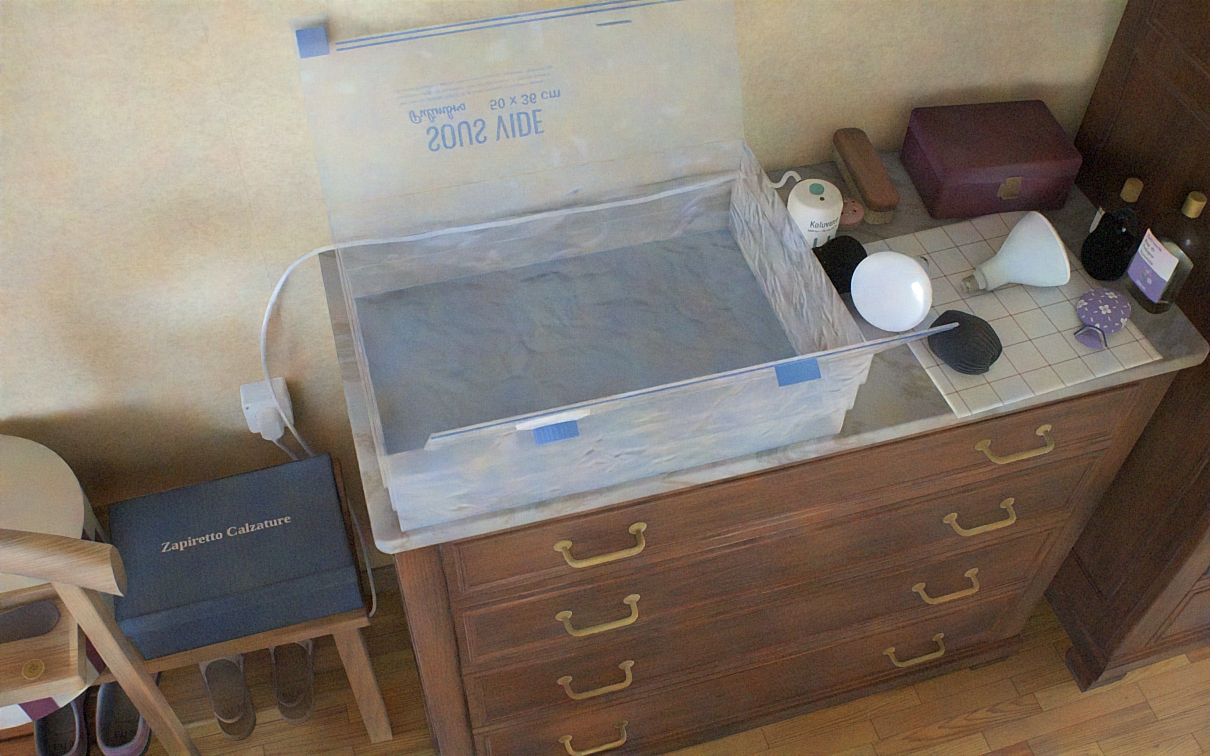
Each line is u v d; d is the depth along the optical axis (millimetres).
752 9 1422
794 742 1980
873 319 1407
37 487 1496
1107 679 1995
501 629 1446
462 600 1368
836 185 1592
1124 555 1827
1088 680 1993
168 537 1567
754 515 1408
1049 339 1407
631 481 1261
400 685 2042
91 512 1513
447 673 1496
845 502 1442
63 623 1170
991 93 1644
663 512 1344
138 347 1556
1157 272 1392
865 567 1605
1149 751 1966
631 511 1323
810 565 1552
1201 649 2097
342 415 1778
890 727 1999
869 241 1519
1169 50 1494
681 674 1700
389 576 2127
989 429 1416
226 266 1496
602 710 1719
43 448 1538
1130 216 1421
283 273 1532
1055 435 1477
